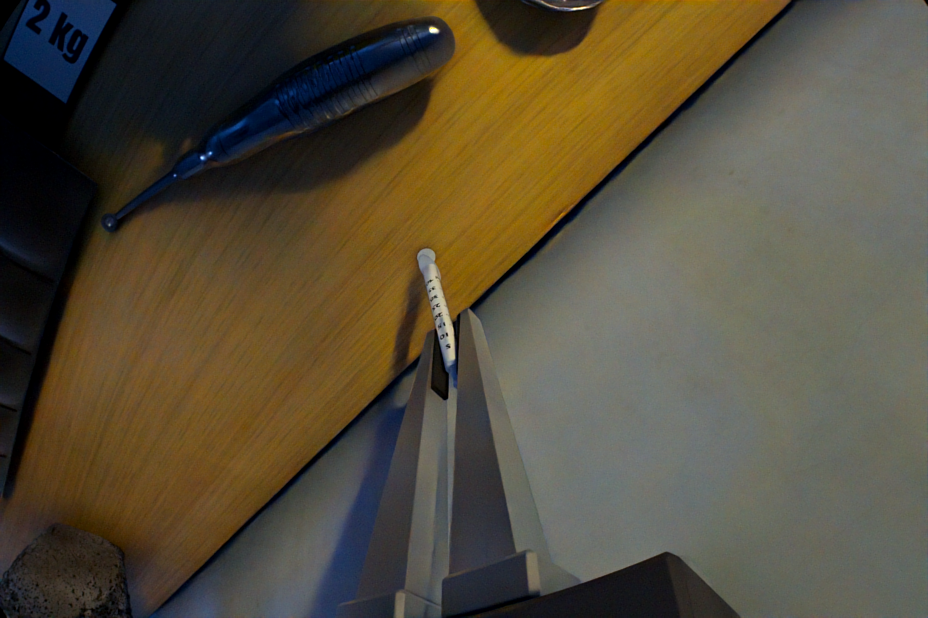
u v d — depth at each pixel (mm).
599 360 195
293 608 251
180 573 359
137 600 383
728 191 187
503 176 224
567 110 211
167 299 224
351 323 252
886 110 139
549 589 84
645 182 233
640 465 154
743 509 119
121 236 201
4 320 181
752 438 129
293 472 305
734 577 110
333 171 208
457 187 223
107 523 310
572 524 161
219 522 324
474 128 209
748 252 165
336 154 204
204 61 169
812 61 180
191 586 395
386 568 111
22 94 148
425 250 236
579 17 187
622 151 226
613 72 204
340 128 198
